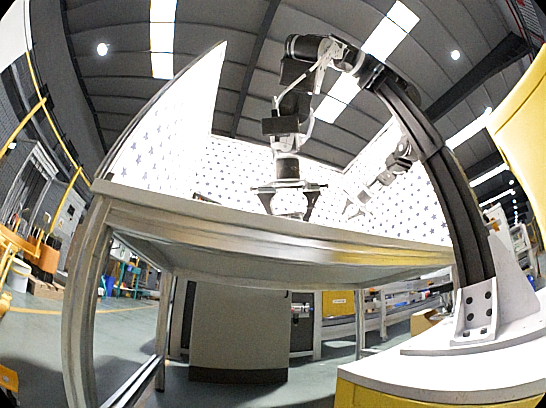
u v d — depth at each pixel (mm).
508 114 343
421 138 274
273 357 868
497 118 422
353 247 349
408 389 77
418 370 98
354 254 354
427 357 119
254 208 1154
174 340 1002
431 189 756
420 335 217
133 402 189
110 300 2261
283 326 987
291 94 319
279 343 924
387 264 359
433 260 434
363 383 123
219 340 831
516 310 60
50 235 976
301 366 1103
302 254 305
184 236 254
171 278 757
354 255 352
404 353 154
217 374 730
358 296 1042
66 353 87
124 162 317
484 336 72
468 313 127
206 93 851
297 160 396
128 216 241
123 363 562
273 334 944
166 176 633
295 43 269
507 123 363
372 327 1607
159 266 568
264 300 1034
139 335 1173
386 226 1035
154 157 479
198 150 1120
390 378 104
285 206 1239
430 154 252
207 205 280
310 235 318
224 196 1123
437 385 58
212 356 769
